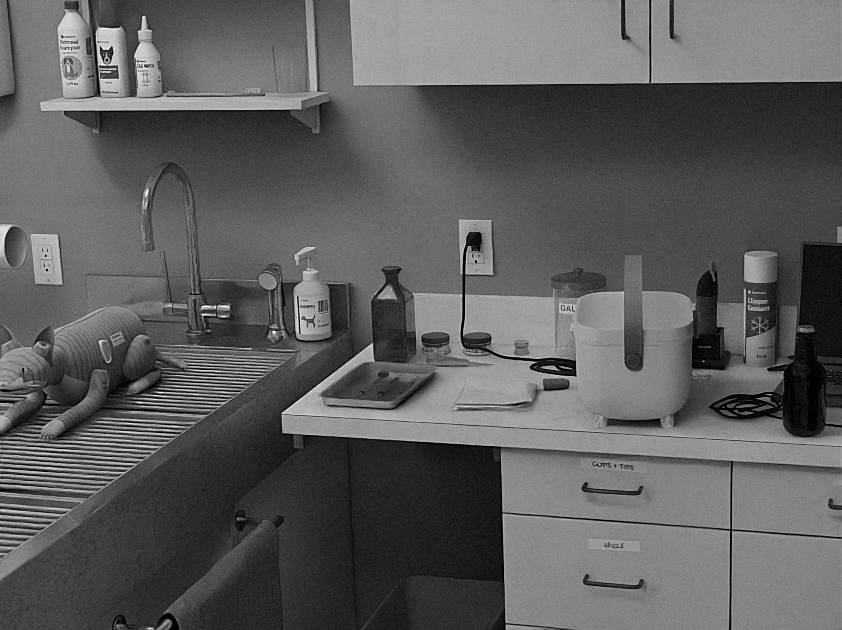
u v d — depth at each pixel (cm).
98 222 351.7
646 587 276.0
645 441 267.6
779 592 268.9
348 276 336.7
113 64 329.7
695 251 313.2
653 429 269.6
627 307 262.6
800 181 303.9
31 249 358.4
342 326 338.1
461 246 327.0
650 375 265.0
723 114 305.3
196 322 336.5
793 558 266.8
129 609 253.6
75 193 351.7
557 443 272.5
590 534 276.8
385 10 288.4
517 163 319.8
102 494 242.6
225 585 258.6
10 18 346.3
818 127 300.6
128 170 346.4
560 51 280.6
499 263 326.0
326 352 325.1
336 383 297.8
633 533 274.3
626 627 278.9
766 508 266.1
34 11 344.1
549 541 279.4
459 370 310.3
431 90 321.6
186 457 264.2
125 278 351.1
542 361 312.2
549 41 280.7
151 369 303.8
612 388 266.5
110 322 294.6
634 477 271.9
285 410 288.7
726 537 269.5
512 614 285.0
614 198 315.6
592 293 289.6
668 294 287.6
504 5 281.6
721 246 311.4
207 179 341.2
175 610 244.6
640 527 273.7
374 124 327.0
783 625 270.1
